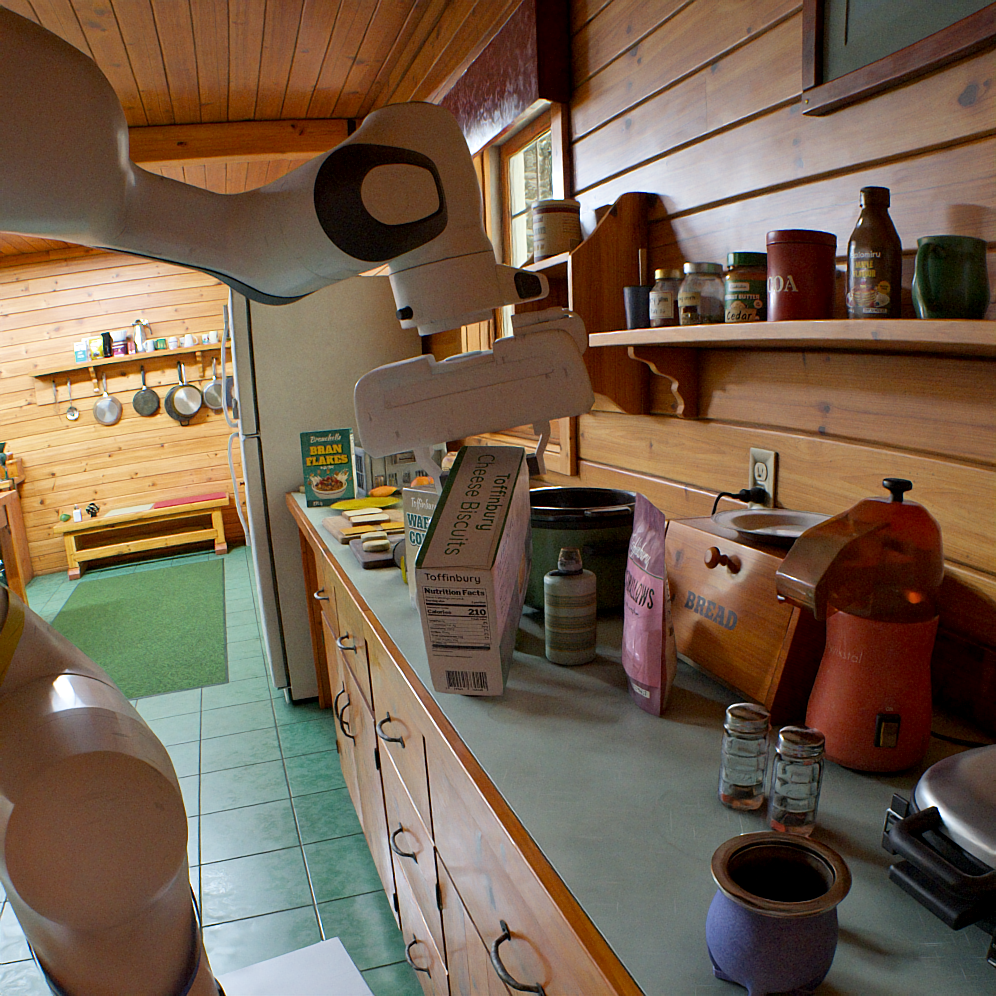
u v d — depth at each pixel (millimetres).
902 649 771
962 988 532
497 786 839
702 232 1271
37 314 5511
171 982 463
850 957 575
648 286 1307
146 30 2252
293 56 2618
